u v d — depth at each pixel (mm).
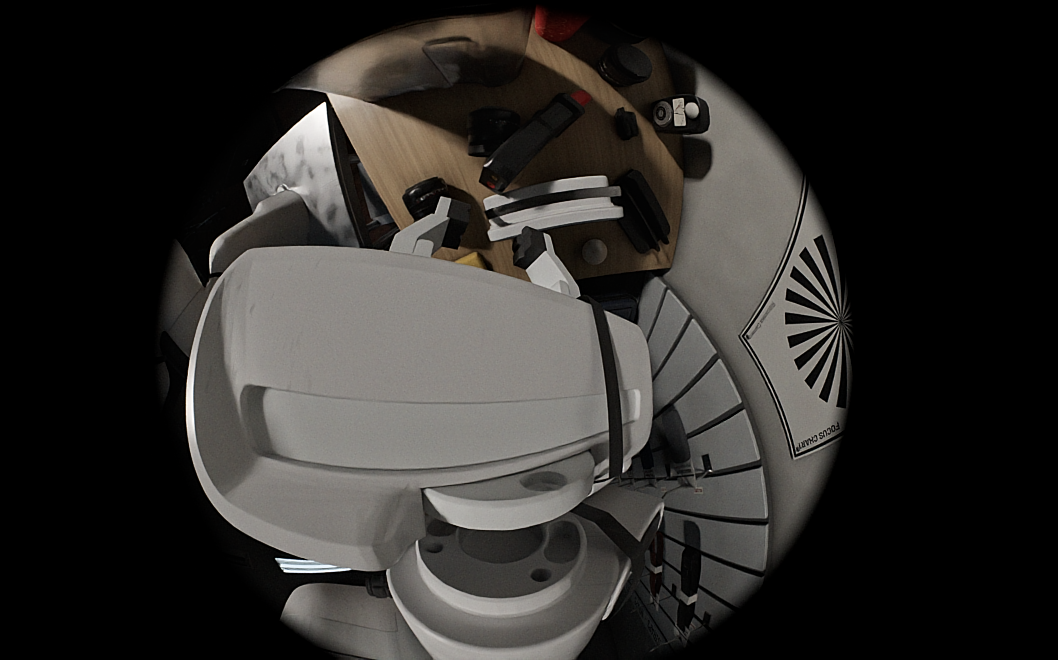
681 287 284
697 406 252
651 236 224
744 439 116
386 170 174
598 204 158
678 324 301
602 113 102
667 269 315
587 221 161
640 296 463
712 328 214
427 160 175
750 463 92
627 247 282
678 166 129
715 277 178
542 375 51
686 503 223
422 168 184
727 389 169
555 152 170
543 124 94
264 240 129
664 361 392
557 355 55
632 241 261
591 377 61
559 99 75
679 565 137
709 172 87
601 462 55
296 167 109
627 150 142
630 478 490
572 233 277
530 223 168
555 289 79
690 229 196
